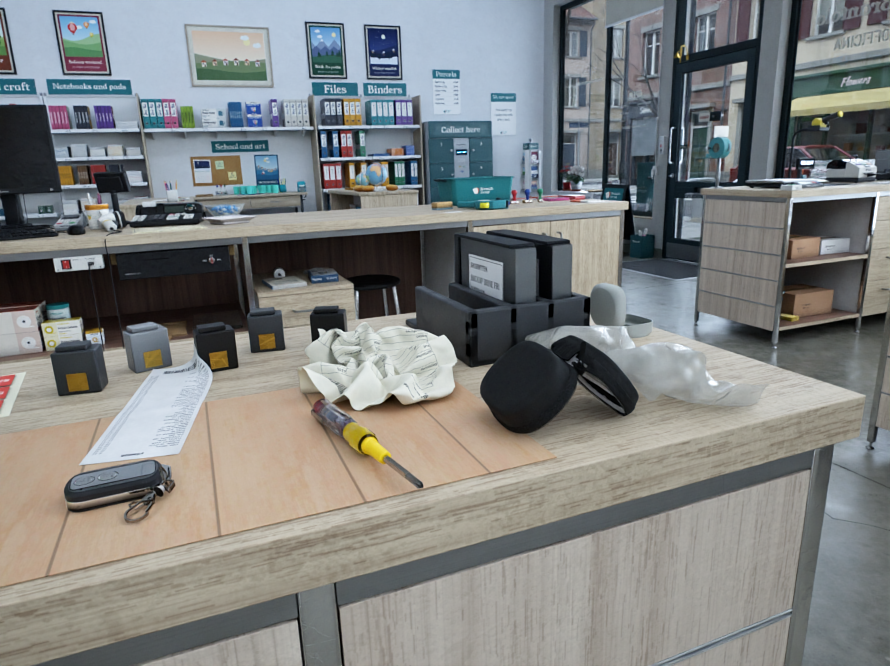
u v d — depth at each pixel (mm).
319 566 370
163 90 7339
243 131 7771
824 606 1610
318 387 553
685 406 524
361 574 383
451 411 529
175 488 415
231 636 378
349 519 373
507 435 478
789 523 557
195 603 346
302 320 2645
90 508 391
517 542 442
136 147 7330
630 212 7501
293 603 385
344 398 554
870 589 1666
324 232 2581
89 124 6833
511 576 447
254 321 715
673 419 499
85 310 2886
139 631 338
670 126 6916
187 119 7264
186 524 372
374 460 445
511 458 440
